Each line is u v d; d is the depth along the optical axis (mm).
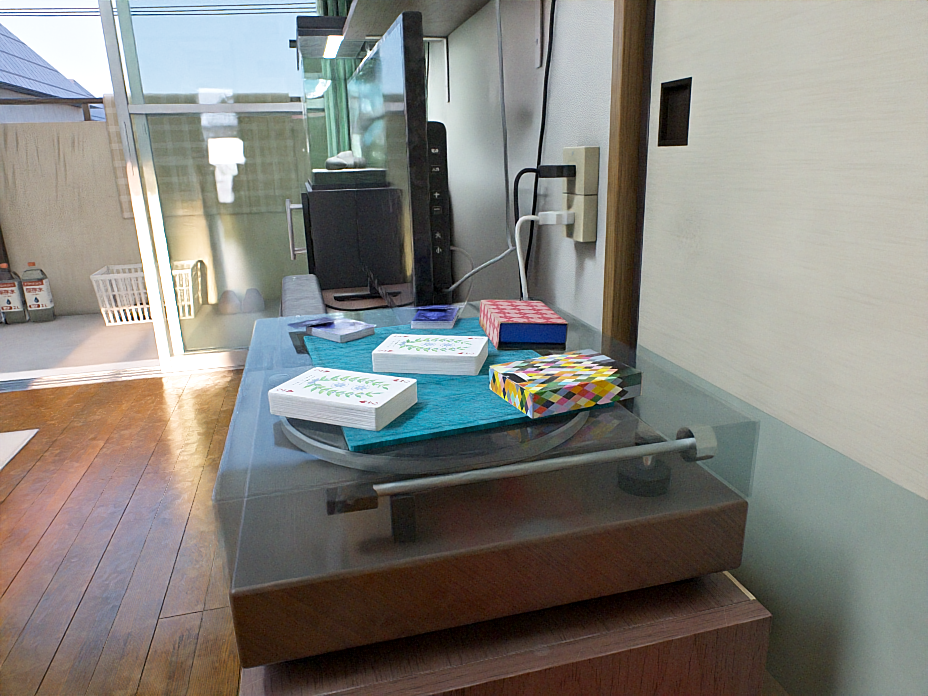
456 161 1519
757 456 591
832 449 502
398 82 833
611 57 746
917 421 428
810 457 526
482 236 1362
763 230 555
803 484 537
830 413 501
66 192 3358
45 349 2794
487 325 620
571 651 413
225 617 1119
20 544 1349
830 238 485
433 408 449
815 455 521
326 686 391
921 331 419
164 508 1479
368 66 1084
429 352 520
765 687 612
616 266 776
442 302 952
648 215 738
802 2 488
